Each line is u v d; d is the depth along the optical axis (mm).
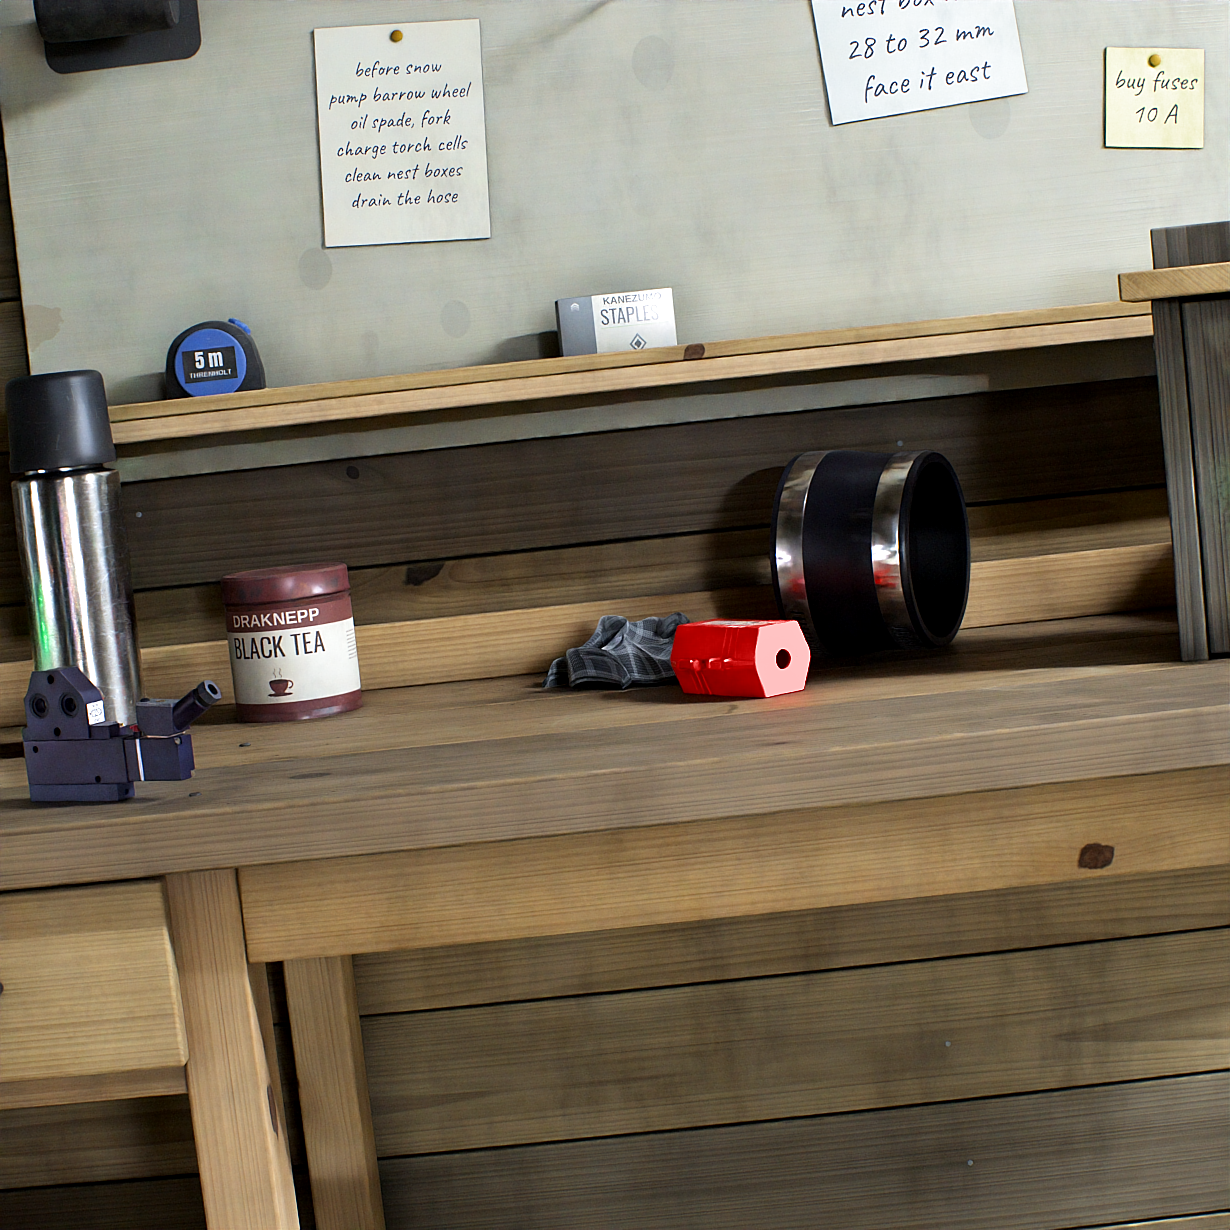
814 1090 1957
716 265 1867
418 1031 1953
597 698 1722
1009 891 1939
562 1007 1951
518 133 1857
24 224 1865
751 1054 1954
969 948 1944
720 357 1785
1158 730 1402
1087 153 1857
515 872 1446
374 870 1446
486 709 1725
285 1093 1959
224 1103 1456
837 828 1443
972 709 1487
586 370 1785
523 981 1948
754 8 1847
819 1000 1950
